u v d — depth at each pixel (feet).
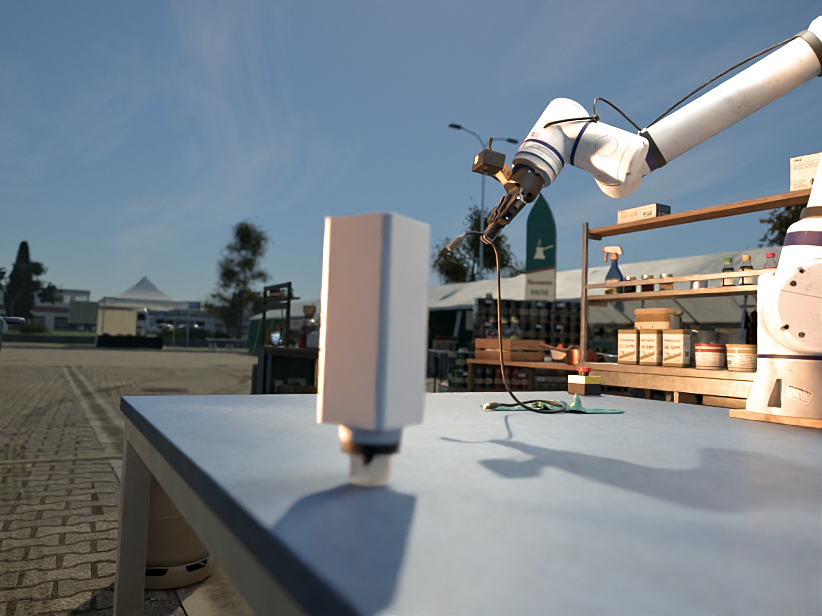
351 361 1.797
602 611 0.999
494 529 1.427
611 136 4.024
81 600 6.451
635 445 2.789
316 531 1.364
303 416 3.417
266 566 1.361
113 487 11.257
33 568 7.279
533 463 2.264
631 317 56.827
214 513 1.786
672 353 7.963
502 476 2.016
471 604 1.008
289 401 4.221
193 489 2.047
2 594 6.536
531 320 25.446
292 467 2.040
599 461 2.353
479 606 1.001
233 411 3.533
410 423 1.852
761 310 4.030
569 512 1.599
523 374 24.184
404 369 1.825
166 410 3.467
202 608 6.387
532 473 2.082
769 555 1.311
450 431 3.029
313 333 18.585
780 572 1.209
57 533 8.583
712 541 1.395
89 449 14.873
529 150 4.143
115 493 10.896
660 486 1.950
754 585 1.136
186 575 6.910
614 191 4.534
